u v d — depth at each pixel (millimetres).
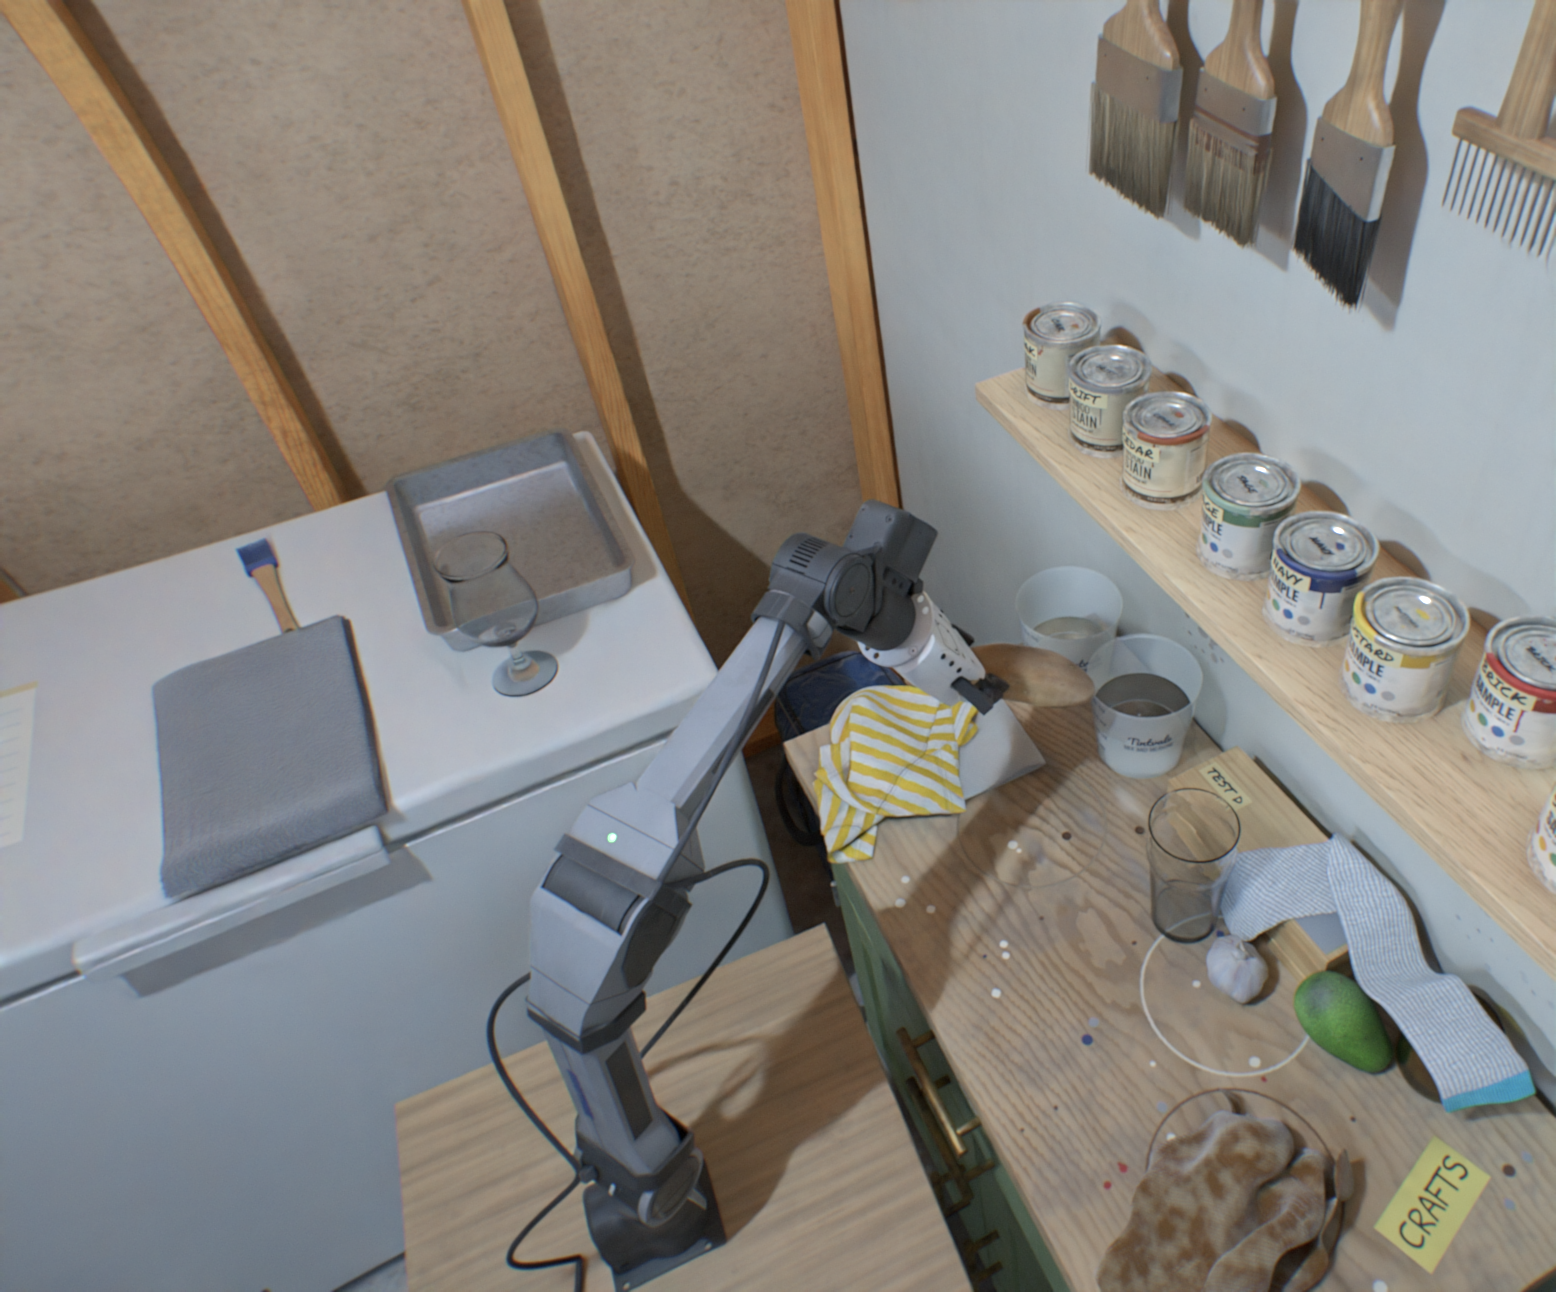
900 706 1388
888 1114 1107
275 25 1395
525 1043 1556
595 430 1881
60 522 1603
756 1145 1093
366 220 1554
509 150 1584
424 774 1246
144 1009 1233
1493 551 873
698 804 828
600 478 1607
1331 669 886
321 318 1598
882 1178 1066
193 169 1439
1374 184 775
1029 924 1197
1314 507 1023
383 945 1335
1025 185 1307
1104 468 1079
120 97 1337
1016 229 1363
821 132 1695
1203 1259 968
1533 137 661
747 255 1828
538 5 1502
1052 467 1094
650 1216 931
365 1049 1421
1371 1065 1055
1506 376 804
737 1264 1022
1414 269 843
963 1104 1275
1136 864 1242
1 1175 1280
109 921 1146
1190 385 1153
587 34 1547
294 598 1458
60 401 1520
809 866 2172
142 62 1366
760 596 2247
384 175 1533
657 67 1610
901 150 1578
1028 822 1287
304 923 1263
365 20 1429
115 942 1135
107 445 1572
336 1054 1402
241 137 1441
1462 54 745
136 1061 1269
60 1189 1329
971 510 1839
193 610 1451
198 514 1675
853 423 2089
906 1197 1054
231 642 1407
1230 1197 974
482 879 1346
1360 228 794
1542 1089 1062
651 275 1775
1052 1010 1130
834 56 1623
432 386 1721
